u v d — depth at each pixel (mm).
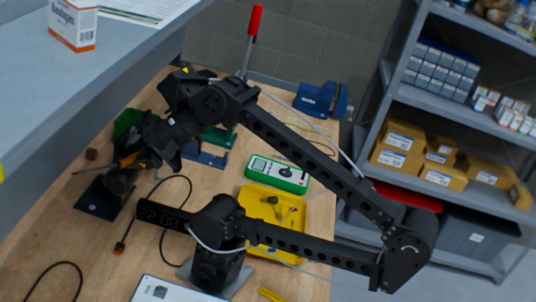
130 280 870
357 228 2382
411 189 2099
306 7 2201
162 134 764
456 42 2137
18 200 825
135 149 814
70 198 1017
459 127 2394
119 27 692
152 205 999
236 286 915
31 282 790
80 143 1075
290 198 1199
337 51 2300
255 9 1143
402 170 2141
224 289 901
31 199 883
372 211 661
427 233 619
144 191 1110
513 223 2257
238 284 921
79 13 543
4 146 380
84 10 547
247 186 1195
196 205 1117
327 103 1674
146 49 689
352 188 662
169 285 815
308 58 2352
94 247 915
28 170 839
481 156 2463
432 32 2138
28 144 412
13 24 619
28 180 849
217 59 2450
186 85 743
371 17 2164
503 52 2104
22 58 531
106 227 974
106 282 848
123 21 719
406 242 620
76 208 991
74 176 1086
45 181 932
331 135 1599
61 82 503
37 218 934
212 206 839
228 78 715
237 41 2371
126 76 1261
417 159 2094
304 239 770
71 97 481
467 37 2109
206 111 716
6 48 546
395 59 2260
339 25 2220
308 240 767
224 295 887
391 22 2156
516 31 1684
